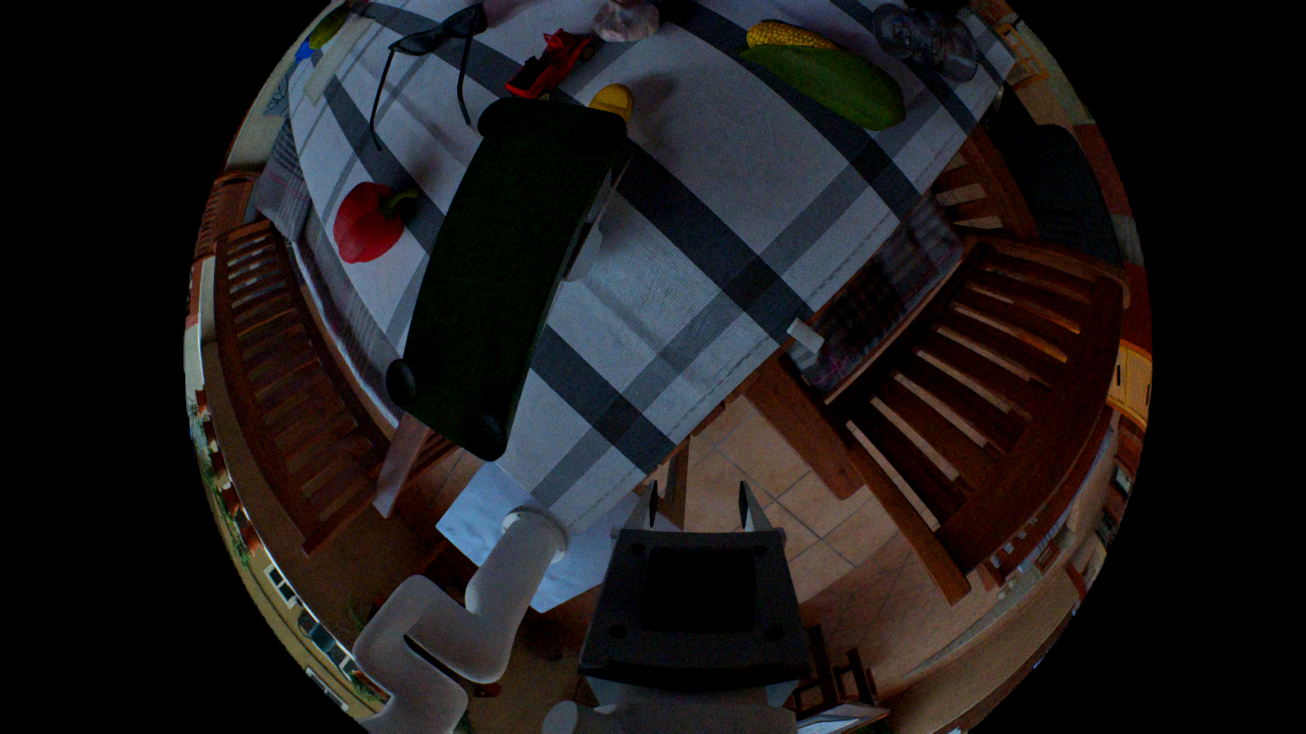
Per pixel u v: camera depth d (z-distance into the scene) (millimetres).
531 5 215
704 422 289
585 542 528
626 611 108
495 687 747
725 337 272
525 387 295
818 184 242
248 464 604
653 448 296
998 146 399
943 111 207
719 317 270
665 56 227
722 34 217
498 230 174
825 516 1158
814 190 243
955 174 435
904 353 483
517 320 177
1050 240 397
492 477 518
